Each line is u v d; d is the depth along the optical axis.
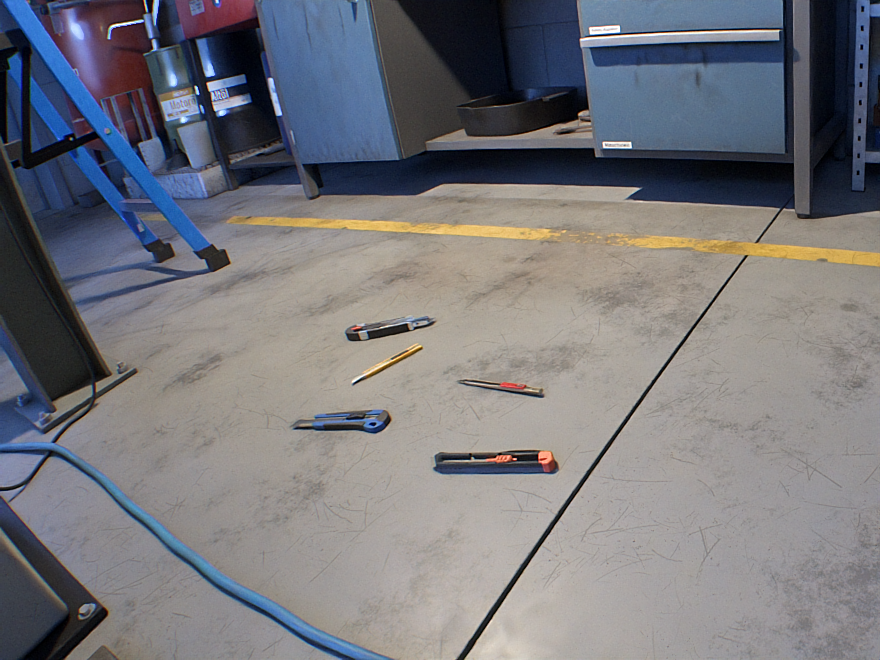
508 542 0.588
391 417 0.768
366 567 0.539
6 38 0.684
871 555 0.586
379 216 1.593
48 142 2.052
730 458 0.717
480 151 2.302
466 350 0.931
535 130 1.760
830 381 0.860
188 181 1.978
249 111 2.151
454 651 0.468
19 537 0.456
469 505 0.632
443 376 0.863
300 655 0.436
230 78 2.032
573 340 0.961
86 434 0.667
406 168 2.126
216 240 1.495
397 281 1.178
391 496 0.634
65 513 0.521
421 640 0.473
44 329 0.699
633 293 1.112
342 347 0.934
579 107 2.150
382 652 0.455
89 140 0.921
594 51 1.354
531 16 2.001
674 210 1.534
